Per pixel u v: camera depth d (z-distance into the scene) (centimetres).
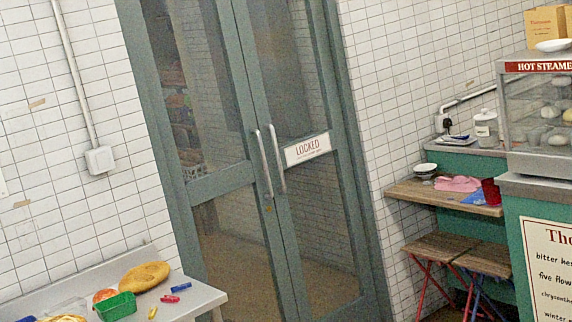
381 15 355.8
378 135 361.6
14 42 259.3
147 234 294.4
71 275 278.1
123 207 287.5
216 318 257.2
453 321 382.2
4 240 263.2
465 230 375.1
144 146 290.3
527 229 304.6
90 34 274.3
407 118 371.9
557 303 304.7
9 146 261.3
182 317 246.7
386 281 376.0
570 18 287.4
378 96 359.4
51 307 271.6
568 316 302.5
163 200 297.1
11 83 259.9
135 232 291.4
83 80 274.2
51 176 270.5
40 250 270.7
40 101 265.9
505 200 309.6
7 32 257.8
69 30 269.8
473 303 390.7
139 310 257.1
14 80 260.4
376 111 359.5
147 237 294.5
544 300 309.4
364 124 355.7
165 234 299.0
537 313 314.6
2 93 258.5
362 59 351.4
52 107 268.6
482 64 400.5
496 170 347.5
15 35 259.3
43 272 272.1
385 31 358.2
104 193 282.6
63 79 270.0
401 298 380.3
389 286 375.4
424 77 376.3
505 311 374.7
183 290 265.6
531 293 313.7
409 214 378.6
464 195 335.8
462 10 387.7
